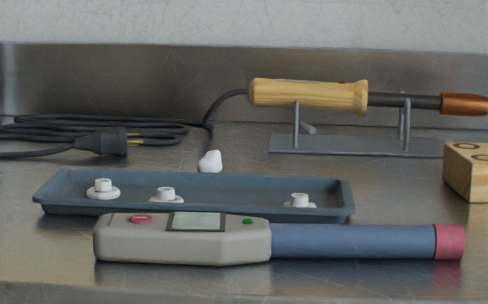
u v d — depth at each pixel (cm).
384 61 112.1
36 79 116.1
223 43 114.6
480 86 111.8
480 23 111.5
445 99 98.8
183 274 60.8
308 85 99.9
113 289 58.1
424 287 58.8
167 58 114.2
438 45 112.5
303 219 71.9
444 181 86.8
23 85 116.4
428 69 111.8
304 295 57.4
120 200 72.8
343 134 108.8
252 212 71.4
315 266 62.8
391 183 85.9
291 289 58.4
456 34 112.0
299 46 113.2
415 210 76.8
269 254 63.2
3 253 64.0
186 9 114.1
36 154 93.6
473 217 74.8
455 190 83.4
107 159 93.8
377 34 112.9
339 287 58.8
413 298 56.9
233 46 113.2
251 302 57.4
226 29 114.2
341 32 113.2
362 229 63.6
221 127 111.8
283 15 113.3
